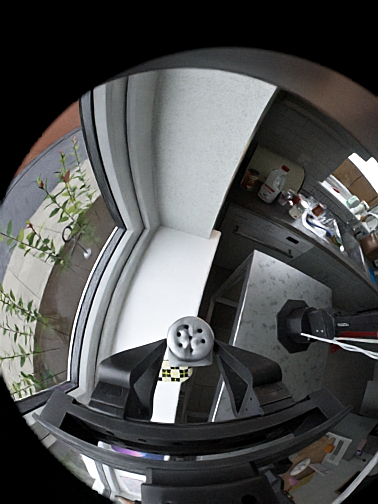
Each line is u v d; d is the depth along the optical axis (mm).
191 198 300
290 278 549
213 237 462
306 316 424
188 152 184
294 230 710
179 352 100
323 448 522
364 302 1366
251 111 99
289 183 699
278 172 503
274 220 685
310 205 815
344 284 1140
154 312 346
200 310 1318
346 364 1774
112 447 154
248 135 143
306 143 552
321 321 374
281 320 474
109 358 54
